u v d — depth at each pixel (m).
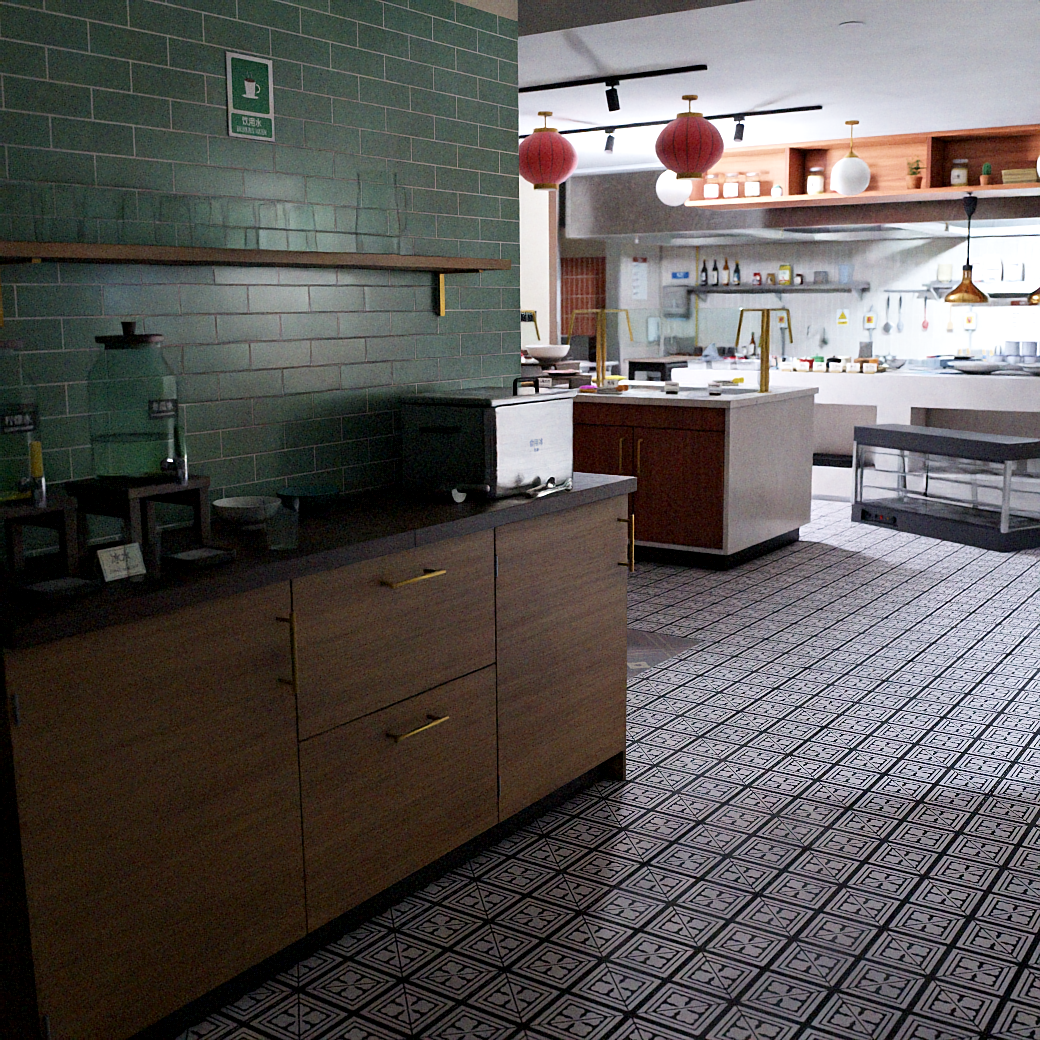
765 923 2.762
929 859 3.066
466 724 2.939
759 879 2.977
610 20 4.943
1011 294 10.907
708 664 4.781
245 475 2.867
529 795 3.197
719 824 3.301
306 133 2.926
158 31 2.549
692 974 2.553
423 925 2.773
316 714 2.507
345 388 3.119
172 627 2.180
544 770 3.247
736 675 4.633
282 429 2.951
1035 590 5.933
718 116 7.408
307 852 2.520
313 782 2.517
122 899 2.137
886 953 2.620
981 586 6.032
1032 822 3.272
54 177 2.382
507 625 3.045
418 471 3.166
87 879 2.072
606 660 3.465
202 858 2.284
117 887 2.126
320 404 3.050
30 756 1.961
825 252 11.830
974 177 8.278
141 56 2.520
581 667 3.356
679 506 6.475
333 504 2.856
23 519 2.249
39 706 1.967
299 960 2.616
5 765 1.951
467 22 3.386
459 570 2.863
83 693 2.036
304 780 2.494
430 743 2.830
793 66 5.881
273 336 2.900
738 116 7.335
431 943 2.694
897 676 4.591
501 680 3.045
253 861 2.394
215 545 2.513
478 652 2.954
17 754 1.941
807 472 7.162
